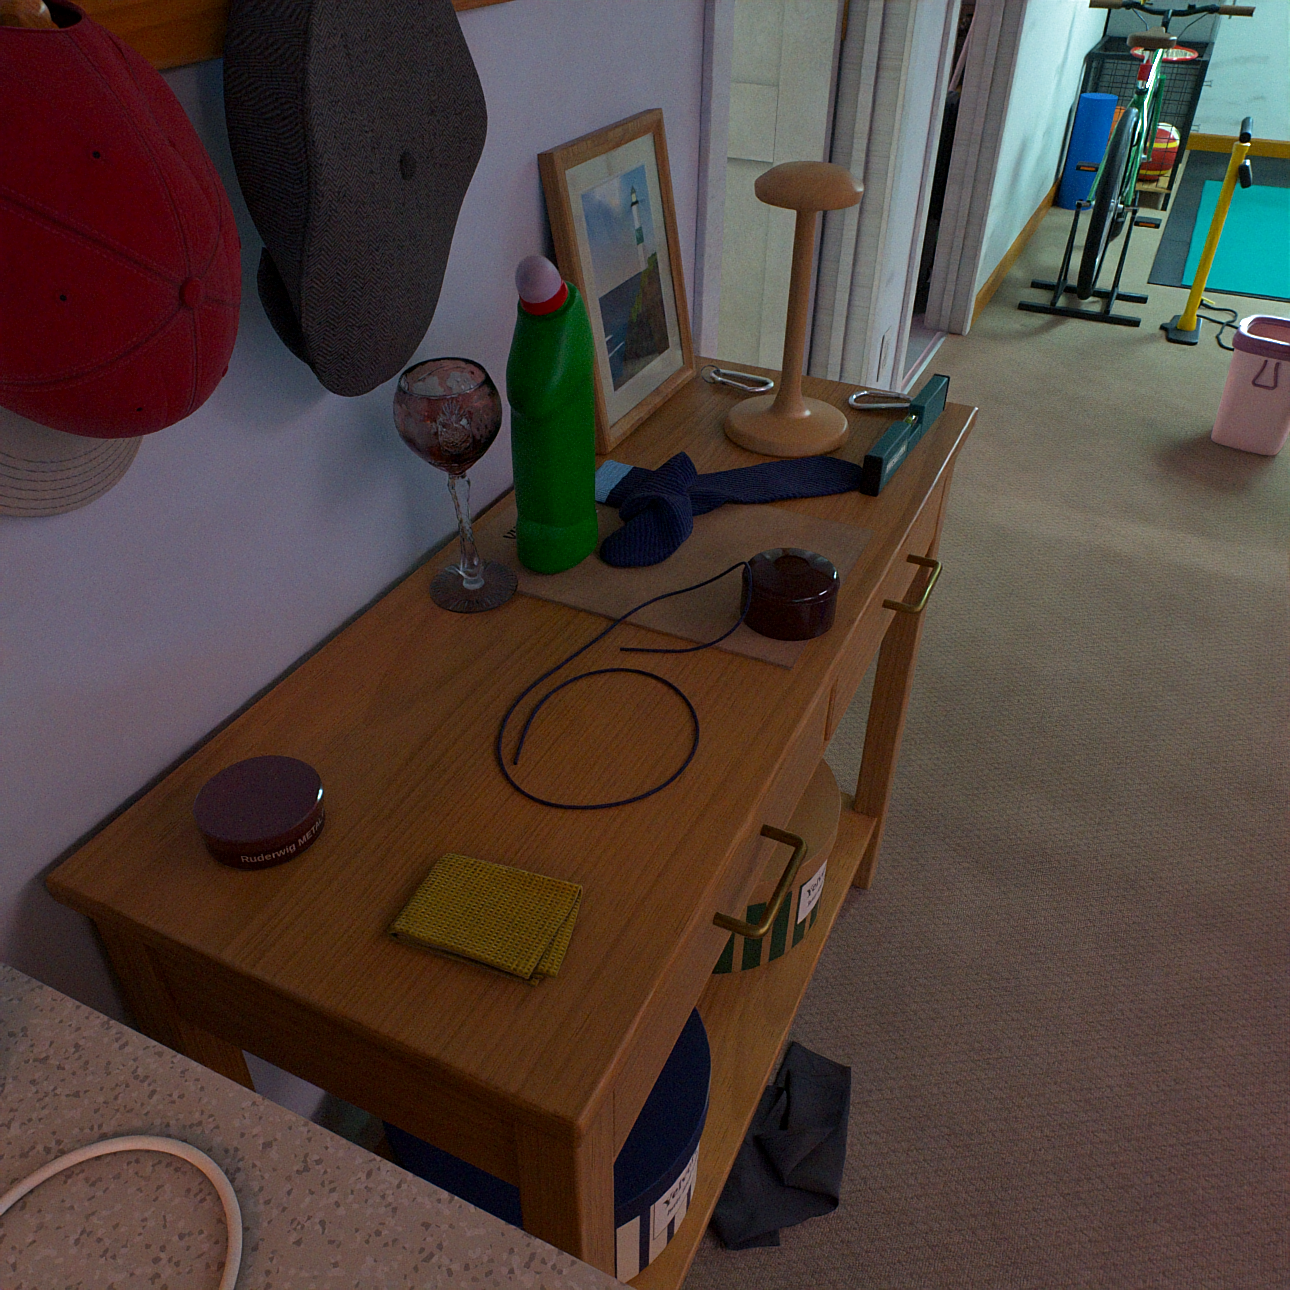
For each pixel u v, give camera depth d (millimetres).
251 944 652
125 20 591
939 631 2262
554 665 875
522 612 935
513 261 1036
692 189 1366
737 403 1288
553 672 865
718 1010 1343
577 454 922
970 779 1904
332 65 613
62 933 743
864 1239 1275
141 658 744
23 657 659
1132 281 4094
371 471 921
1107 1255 1263
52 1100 431
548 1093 576
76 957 761
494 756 787
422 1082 664
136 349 512
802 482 1118
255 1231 391
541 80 1001
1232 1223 1294
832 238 2334
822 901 1483
